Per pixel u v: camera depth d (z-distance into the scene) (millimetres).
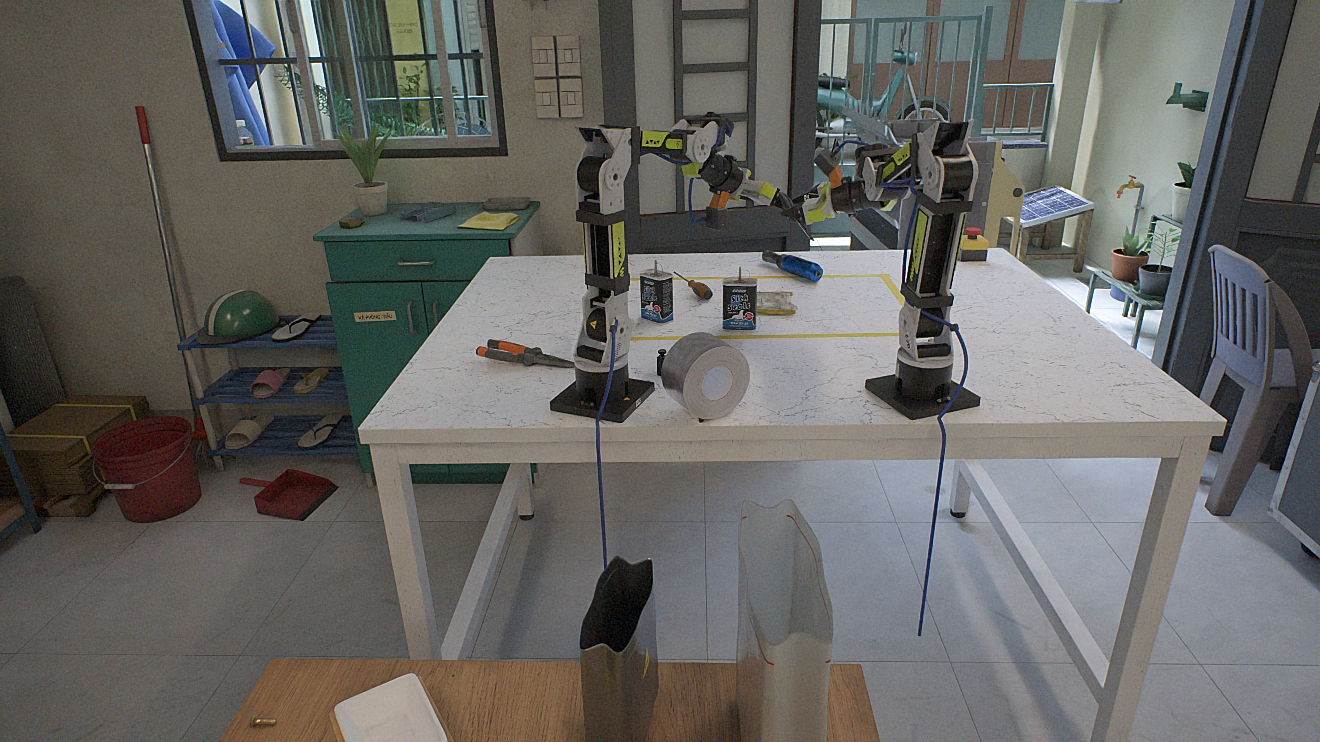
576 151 2751
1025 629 2131
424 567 1565
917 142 1316
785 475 2853
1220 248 2441
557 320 1858
